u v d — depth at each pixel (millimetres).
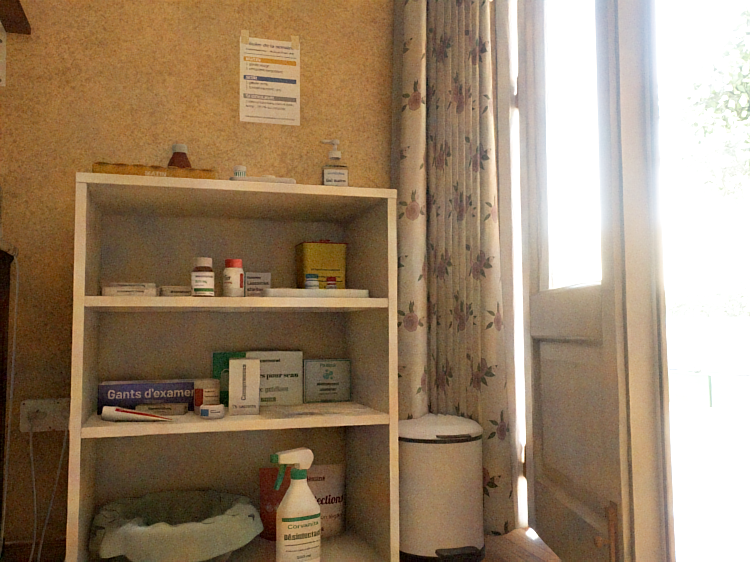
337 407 1487
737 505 2101
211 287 1381
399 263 1710
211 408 1358
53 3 1643
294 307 1413
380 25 1868
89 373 1392
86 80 1652
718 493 2277
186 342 1650
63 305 1604
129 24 1688
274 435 1692
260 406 1590
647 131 1279
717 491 2305
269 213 1626
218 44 1744
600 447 1374
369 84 1848
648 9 1275
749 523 1928
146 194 1396
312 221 1748
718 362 5096
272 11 1788
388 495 1415
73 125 1637
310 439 1716
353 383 1682
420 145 1678
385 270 1455
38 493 1564
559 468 1631
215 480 1647
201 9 1738
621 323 1262
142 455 1607
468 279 1709
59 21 1644
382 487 1454
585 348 1474
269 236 1722
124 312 1617
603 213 1317
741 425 3883
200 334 1660
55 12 1643
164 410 1430
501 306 1758
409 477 1595
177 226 1663
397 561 1400
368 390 1561
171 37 1713
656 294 1242
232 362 1428
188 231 1669
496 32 1956
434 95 1697
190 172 1368
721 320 5054
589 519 1411
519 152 1930
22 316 1579
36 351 1582
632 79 1284
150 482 1607
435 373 1670
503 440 1716
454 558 1519
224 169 1727
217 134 1728
